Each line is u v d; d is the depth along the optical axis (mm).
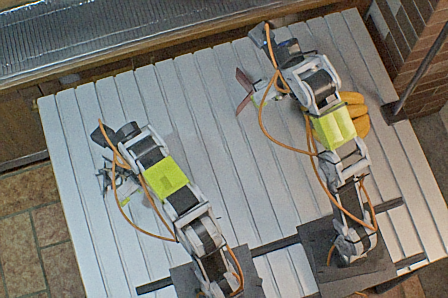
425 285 2331
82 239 1613
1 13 1846
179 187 1255
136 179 1425
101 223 1629
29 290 2277
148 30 1840
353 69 1808
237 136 1725
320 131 1286
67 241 2349
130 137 1391
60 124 1720
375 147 1727
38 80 1813
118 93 1771
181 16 1860
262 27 1349
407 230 1649
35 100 1921
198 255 1255
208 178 1681
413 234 1646
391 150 1726
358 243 1438
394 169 1707
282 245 1605
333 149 1283
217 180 1680
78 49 1832
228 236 1629
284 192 1675
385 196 1680
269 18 1923
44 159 2455
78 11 1877
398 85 2139
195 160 1697
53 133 1710
